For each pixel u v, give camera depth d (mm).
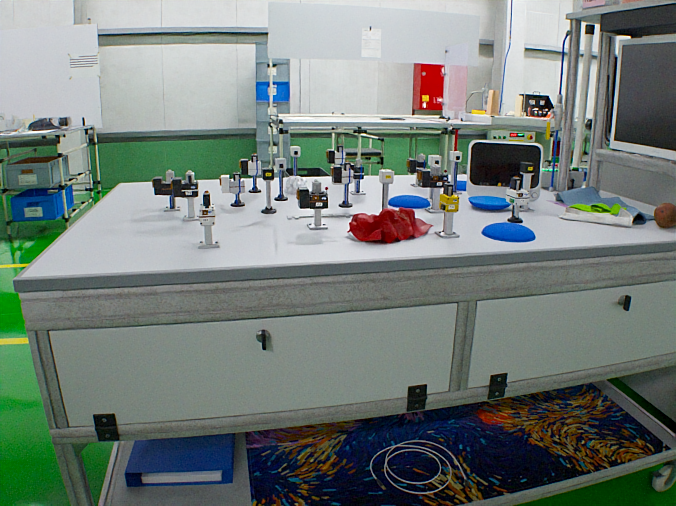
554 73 7695
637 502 1434
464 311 1067
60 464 962
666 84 1285
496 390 1144
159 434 991
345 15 5080
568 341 1160
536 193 1557
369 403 1080
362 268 981
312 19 5022
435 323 1060
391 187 1756
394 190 1702
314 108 7052
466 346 1093
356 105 7168
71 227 1189
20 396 1941
